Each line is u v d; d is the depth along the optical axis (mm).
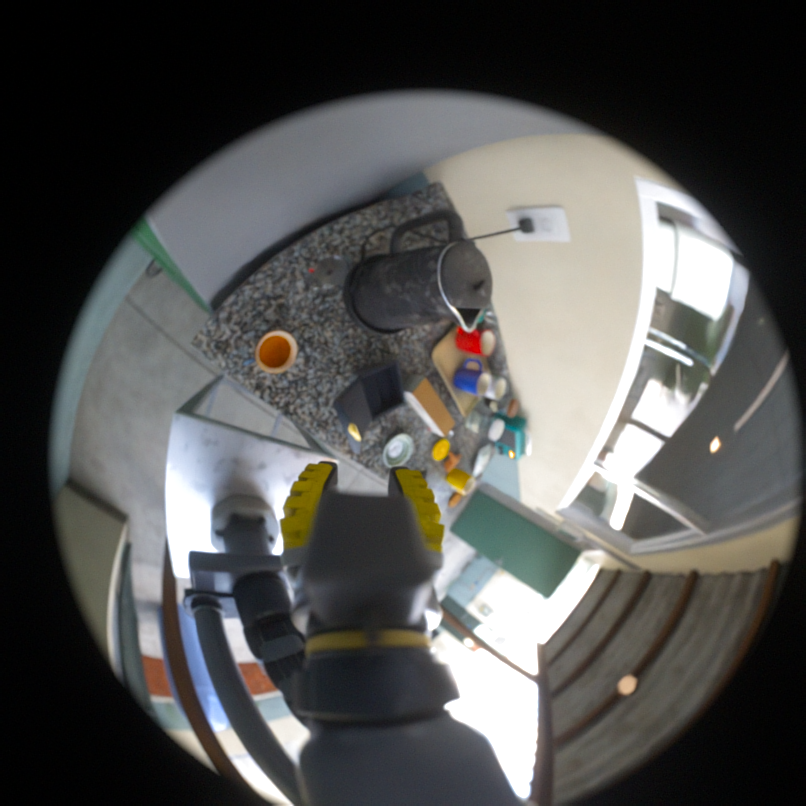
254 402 853
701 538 399
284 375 296
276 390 297
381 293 251
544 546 2700
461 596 5955
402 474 133
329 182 72
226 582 185
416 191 196
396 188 202
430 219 171
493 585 5723
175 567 211
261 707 881
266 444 332
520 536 2933
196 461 231
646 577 1058
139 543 394
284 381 301
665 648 348
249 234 82
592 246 162
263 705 937
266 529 349
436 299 220
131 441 330
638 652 549
